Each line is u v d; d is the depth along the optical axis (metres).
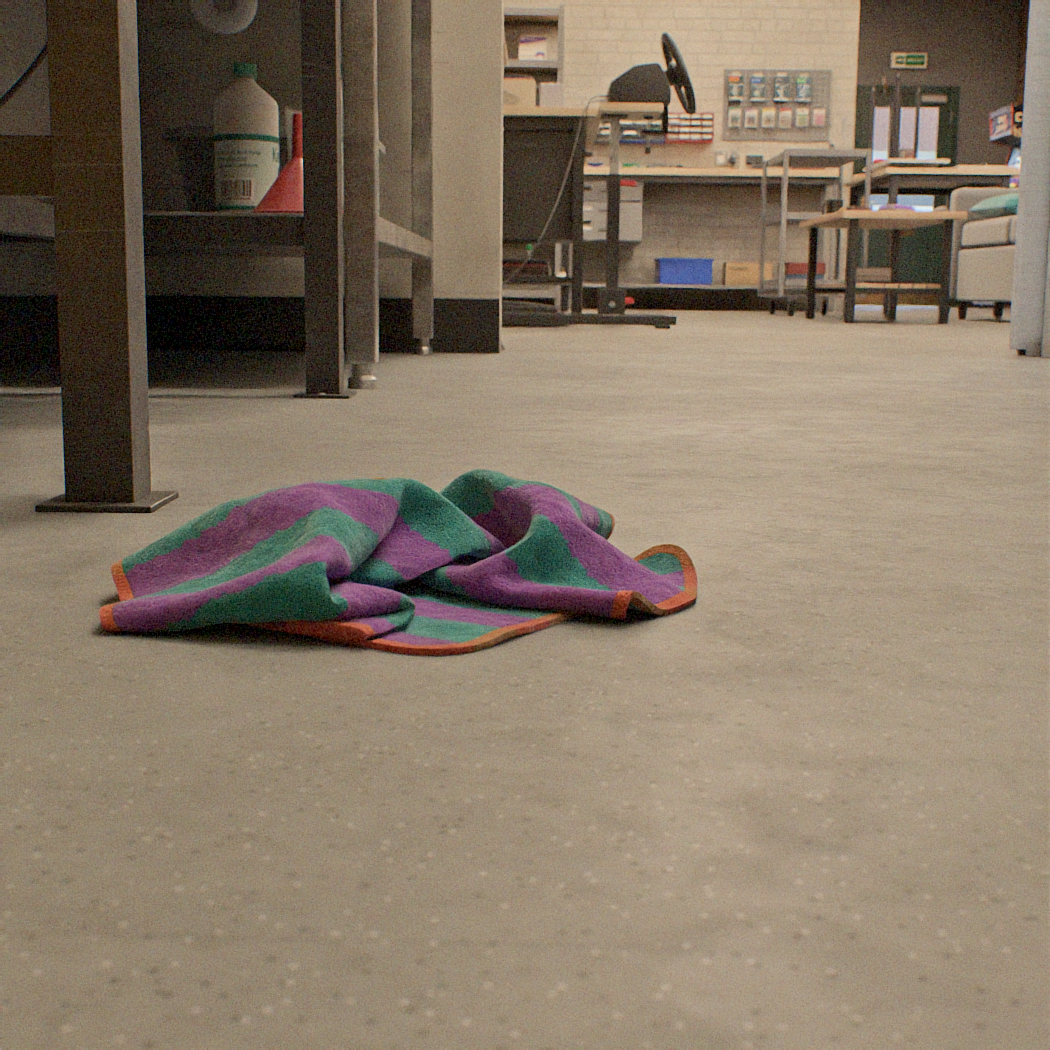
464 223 2.708
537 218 5.379
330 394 1.582
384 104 2.674
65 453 0.768
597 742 0.382
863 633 0.508
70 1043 0.227
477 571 0.533
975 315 8.955
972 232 7.008
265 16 2.650
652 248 10.133
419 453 1.053
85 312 0.757
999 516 0.782
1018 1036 0.232
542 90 7.139
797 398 1.651
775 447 1.121
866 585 0.592
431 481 0.899
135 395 0.773
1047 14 2.818
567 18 9.894
